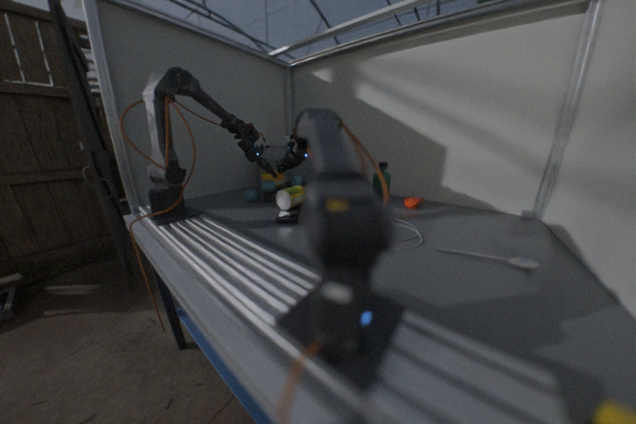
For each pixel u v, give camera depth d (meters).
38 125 1.367
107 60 0.620
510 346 0.241
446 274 0.393
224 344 0.250
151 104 0.493
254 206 0.821
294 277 0.325
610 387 0.188
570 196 0.524
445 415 0.150
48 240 1.502
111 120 0.641
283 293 0.289
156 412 0.707
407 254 0.469
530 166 0.685
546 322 0.273
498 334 0.259
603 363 0.212
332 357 0.193
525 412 0.147
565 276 0.375
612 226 0.354
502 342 0.247
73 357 0.877
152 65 0.720
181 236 0.474
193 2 3.412
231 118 0.737
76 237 1.642
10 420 0.629
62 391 0.739
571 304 0.304
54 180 1.484
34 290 1.282
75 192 1.598
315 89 1.166
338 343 0.187
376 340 0.211
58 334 0.982
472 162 0.793
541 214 0.674
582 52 0.530
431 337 0.226
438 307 0.310
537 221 0.674
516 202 0.733
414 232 0.589
